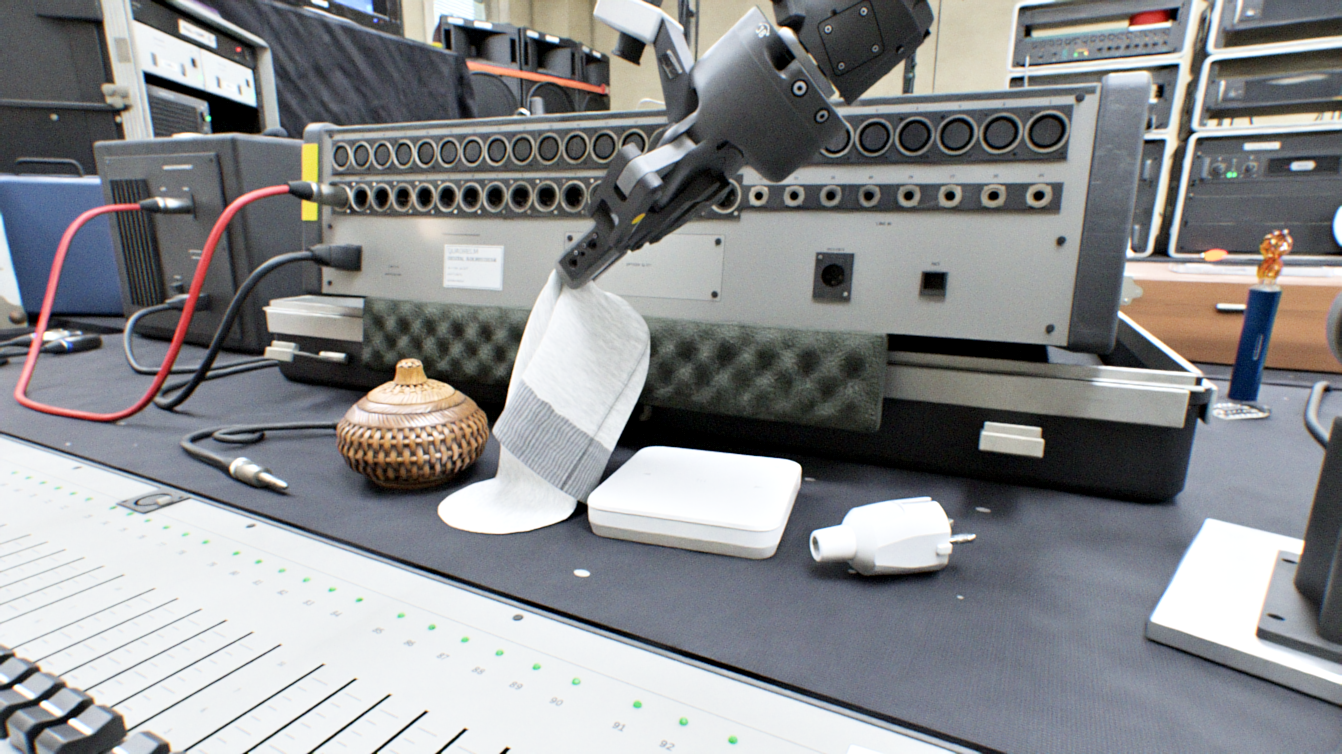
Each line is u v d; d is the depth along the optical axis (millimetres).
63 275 1206
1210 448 574
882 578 361
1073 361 772
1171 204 2575
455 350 600
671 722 254
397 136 629
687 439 586
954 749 240
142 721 257
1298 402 725
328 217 671
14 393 708
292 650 295
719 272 518
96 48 1227
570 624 312
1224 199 2384
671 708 261
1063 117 420
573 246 412
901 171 462
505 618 318
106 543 389
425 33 4178
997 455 484
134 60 1241
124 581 350
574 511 440
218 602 331
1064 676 283
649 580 357
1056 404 458
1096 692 274
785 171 362
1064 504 457
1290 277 908
